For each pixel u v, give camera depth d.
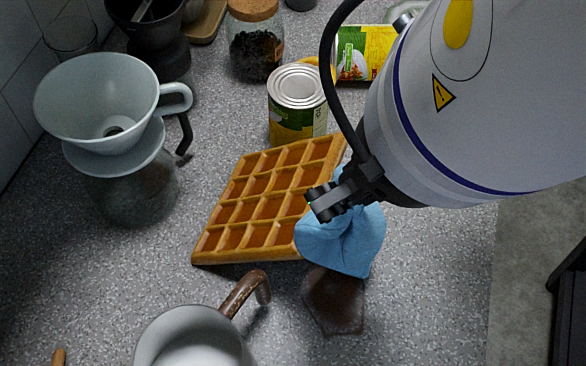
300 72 0.690
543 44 0.166
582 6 0.150
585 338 1.380
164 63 0.697
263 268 0.656
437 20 0.217
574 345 1.371
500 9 0.177
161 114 0.600
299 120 0.674
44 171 0.735
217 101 0.799
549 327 1.550
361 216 0.499
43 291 0.644
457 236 0.677
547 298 1.595
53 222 0.693
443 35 0.210
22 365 0.599
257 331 0.615
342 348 0.604
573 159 0.202
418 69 0.232
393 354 0.601
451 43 0.205
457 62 0.204
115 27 0.883
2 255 0.669
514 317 1.565
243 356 0.500
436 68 0.218
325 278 0.648
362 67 0.773
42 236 0.682
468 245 0.671
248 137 0.763
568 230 1.712
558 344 1.388
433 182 0.269
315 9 0.904
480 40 0.189
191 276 0.651
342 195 0.378
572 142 0.190
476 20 0.189
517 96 0.186
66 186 0.722
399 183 0.296
